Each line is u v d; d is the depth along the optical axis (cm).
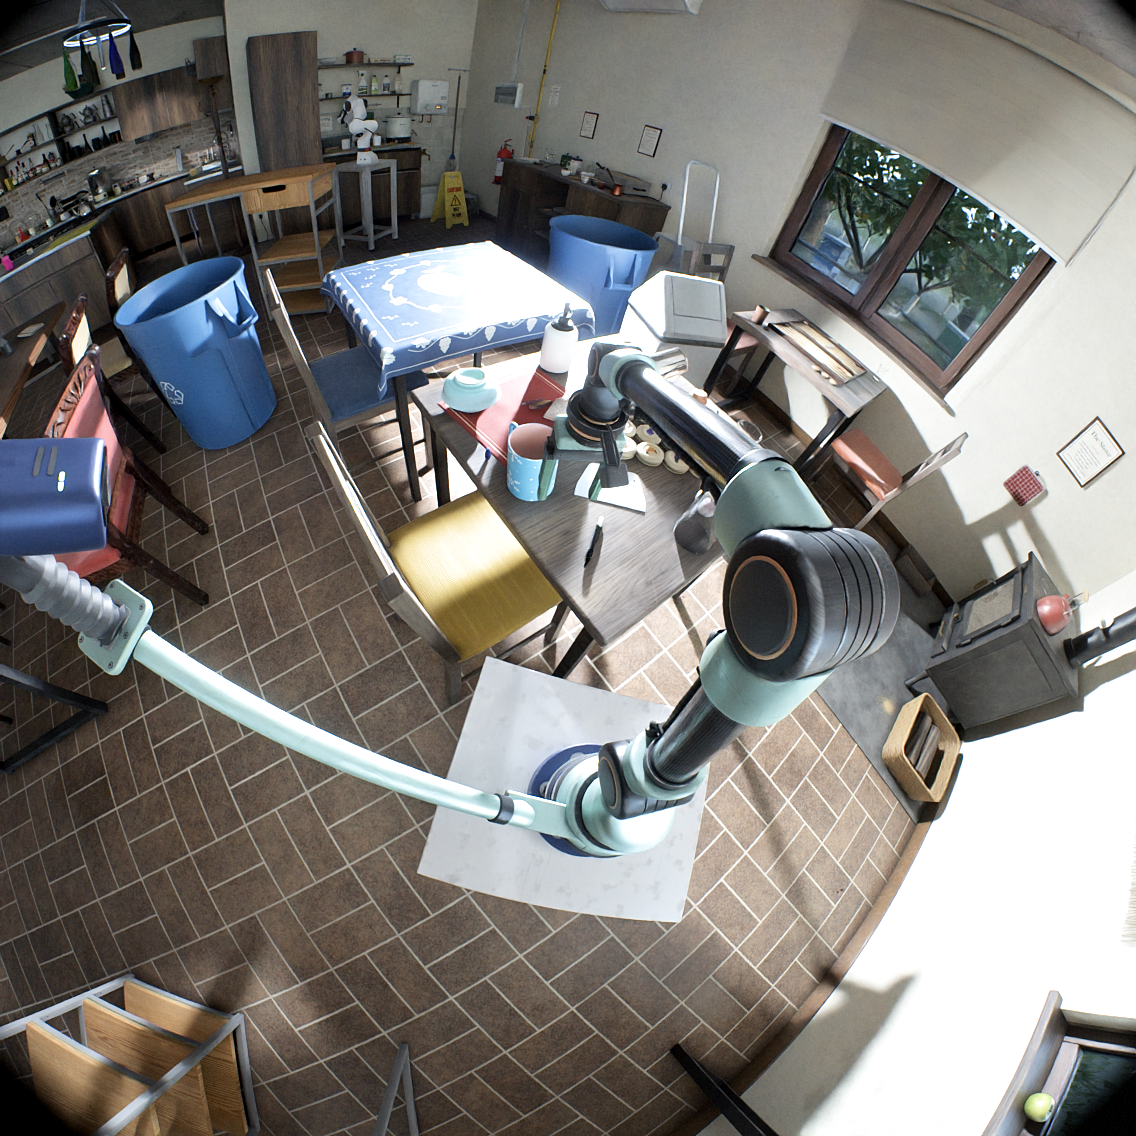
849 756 137.2
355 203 293.6
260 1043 46.4
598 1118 51.8
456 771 55.1
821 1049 56.1
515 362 103.4
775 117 137.0
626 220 217.3
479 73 253.2
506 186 266.1
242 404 147.8
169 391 118.7
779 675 14.2
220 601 121.6
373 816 100.3
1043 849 58.6
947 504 176.8
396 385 111.1
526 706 62.7
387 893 88.3
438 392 91.8
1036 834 65.4
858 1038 52.1
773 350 160.5
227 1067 34.5
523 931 89.9
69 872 50.1
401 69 224.5
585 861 51.0
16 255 96.2
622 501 84.1
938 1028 37.7
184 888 67.6
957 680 134.2
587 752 56.4
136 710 91.2
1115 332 66.8
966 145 78.1
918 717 142.6
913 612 187.3
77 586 14.4
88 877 53.1
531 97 238.0
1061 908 37.9
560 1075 61.6
